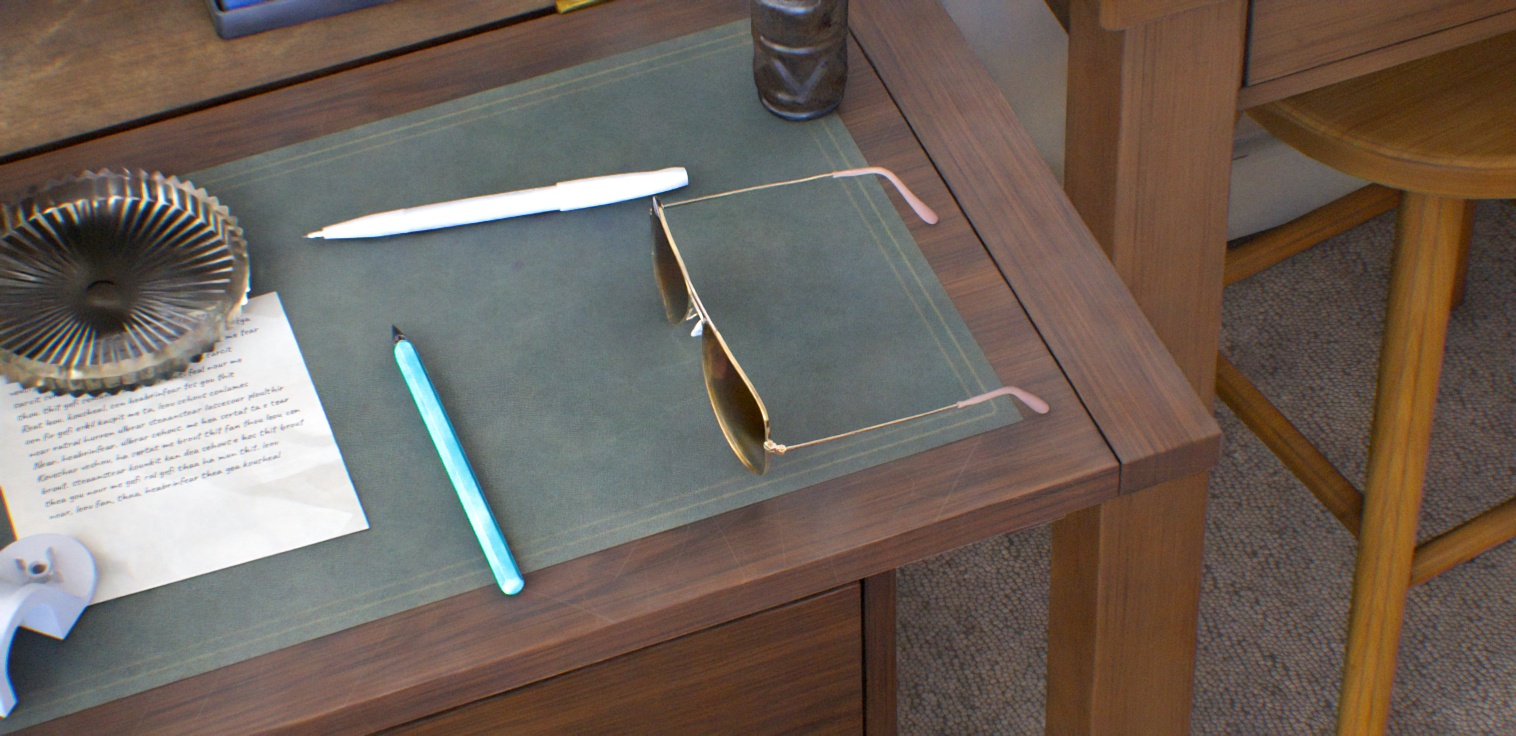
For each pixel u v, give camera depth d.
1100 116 1.924
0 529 1.578
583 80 1.747
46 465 1.600
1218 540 2.568
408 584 1.554
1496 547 2.558
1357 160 2.165
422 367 1.623
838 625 2.133
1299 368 2.669
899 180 1.668
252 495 1.586
